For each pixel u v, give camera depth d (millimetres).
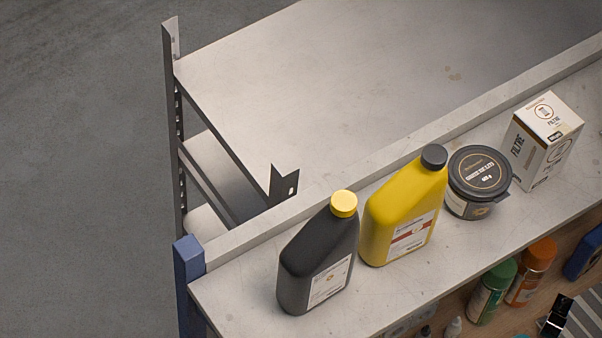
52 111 3844
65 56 3977
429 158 1455
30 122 3820
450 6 2106
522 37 2062
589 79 1806
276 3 4102
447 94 1992
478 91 1995
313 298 1545
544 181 1697
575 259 2405
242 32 2077
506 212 1670
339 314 1582
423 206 1510
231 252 1613
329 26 2083
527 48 2048
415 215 1520
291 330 1569
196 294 1602
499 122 1761
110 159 3732
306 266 1464
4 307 3436
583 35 2063
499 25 2079
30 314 3421
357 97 1991
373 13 2099
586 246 2343
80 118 3827
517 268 2233
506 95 1753
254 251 1639
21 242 3561
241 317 1581
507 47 2050
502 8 2102
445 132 1715
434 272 1617
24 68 3950
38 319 3412
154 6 4102
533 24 2079
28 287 3472
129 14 4082
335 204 1417
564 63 1786
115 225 3591
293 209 1643
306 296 1523
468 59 2035
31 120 3825
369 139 1941
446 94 1992
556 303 2445
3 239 3568
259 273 1619
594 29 2071
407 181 1490
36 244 3556
